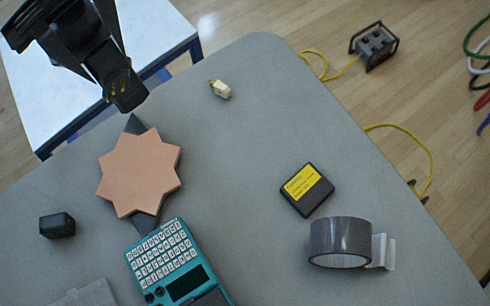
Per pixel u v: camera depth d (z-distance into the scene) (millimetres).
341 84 1615
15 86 881
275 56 762
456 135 1461
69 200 656
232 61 765
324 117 691
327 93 713
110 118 728
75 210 646
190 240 563
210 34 1801
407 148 1456
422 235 577
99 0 370
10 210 654
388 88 1589
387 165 639
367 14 1793
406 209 600
